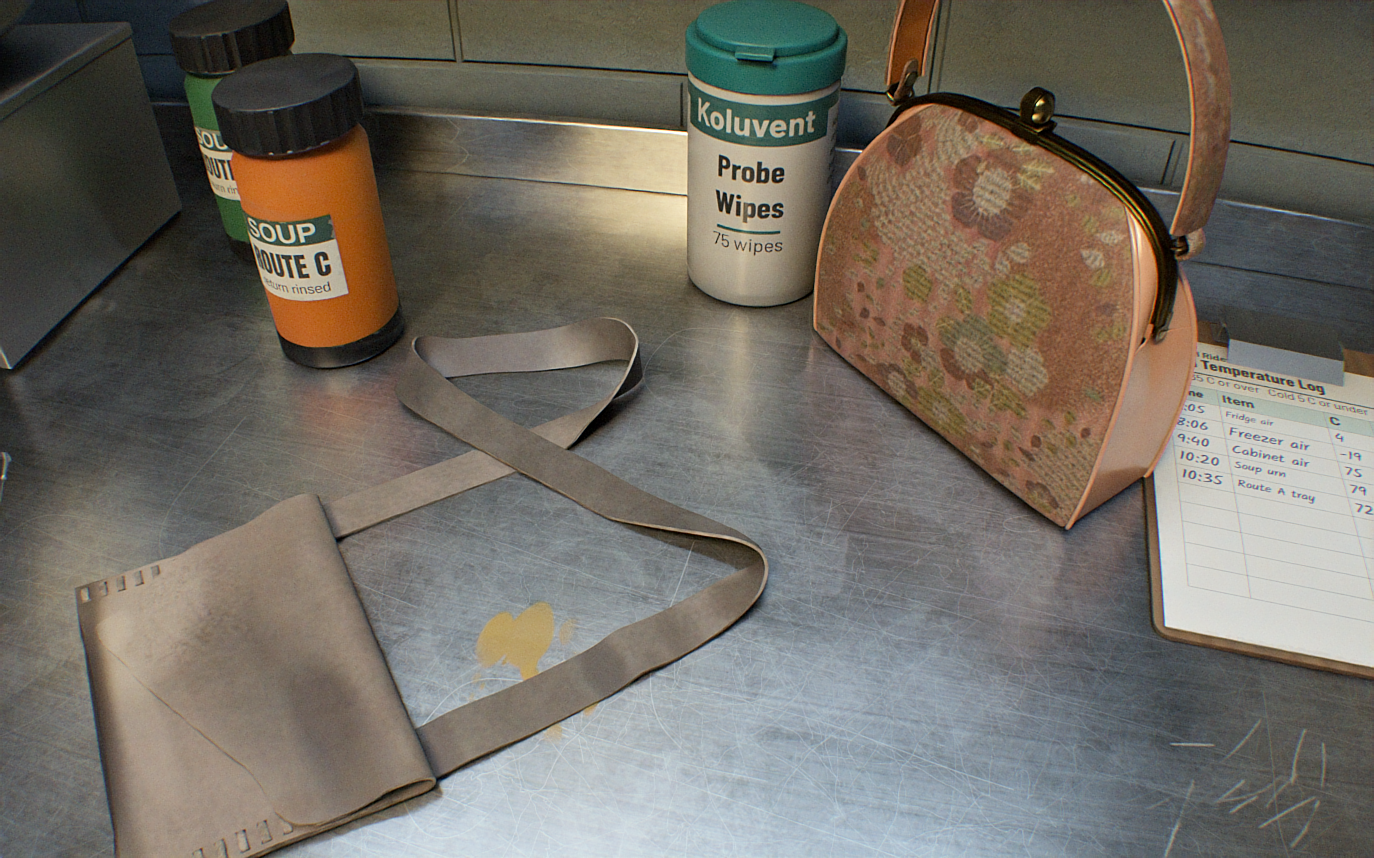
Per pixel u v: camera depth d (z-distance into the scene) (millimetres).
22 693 497
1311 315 736
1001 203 542
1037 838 435
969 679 501
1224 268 785
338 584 534
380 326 697
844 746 475
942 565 558
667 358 700
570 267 789
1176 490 589
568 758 473
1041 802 448
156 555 571
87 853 431
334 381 689
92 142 748
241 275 794
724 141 662
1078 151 510
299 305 661
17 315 701
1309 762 453
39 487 615
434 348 690
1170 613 520
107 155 767
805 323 729
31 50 728
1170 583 536
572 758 473
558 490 602
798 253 717
